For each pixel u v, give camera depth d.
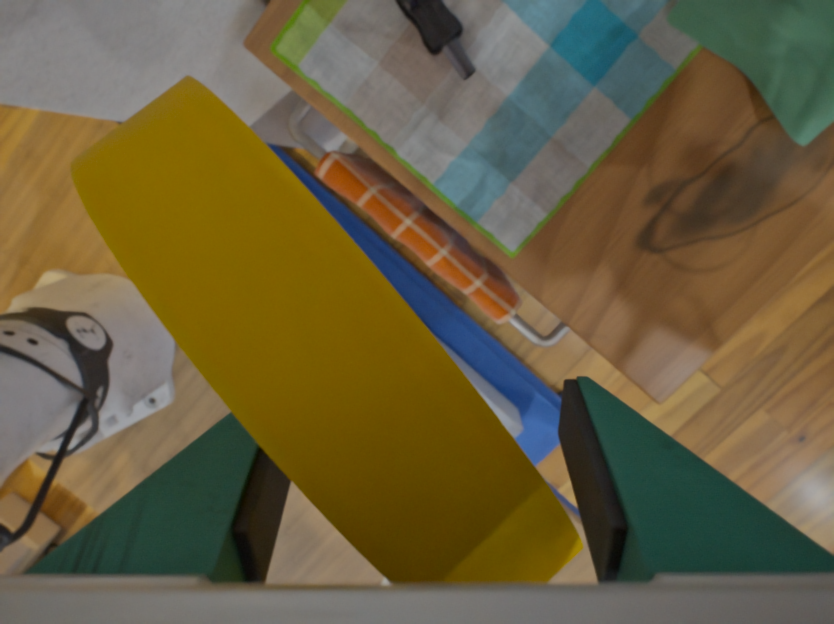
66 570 0.067
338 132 1.061
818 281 1.249
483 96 0.441
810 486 1.358
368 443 0.067
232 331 0.067
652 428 0.083
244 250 0.069
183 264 0.069
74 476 0.701
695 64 0.426
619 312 0.473
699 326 0.471
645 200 0.451
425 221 0.593
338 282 0.068
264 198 0.070
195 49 0.434
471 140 0.449
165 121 0.082
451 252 0.589
